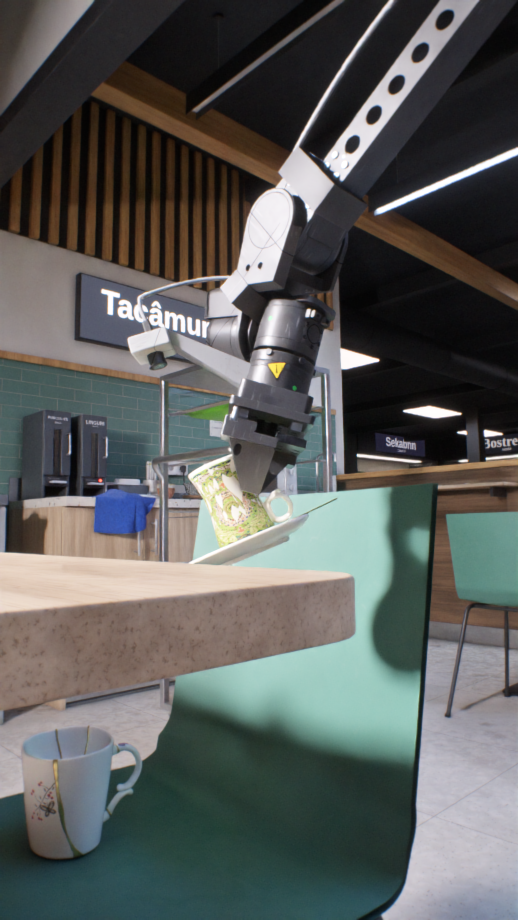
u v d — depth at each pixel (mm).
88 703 2712
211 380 2319
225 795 697
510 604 2366
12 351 3186
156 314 3762
